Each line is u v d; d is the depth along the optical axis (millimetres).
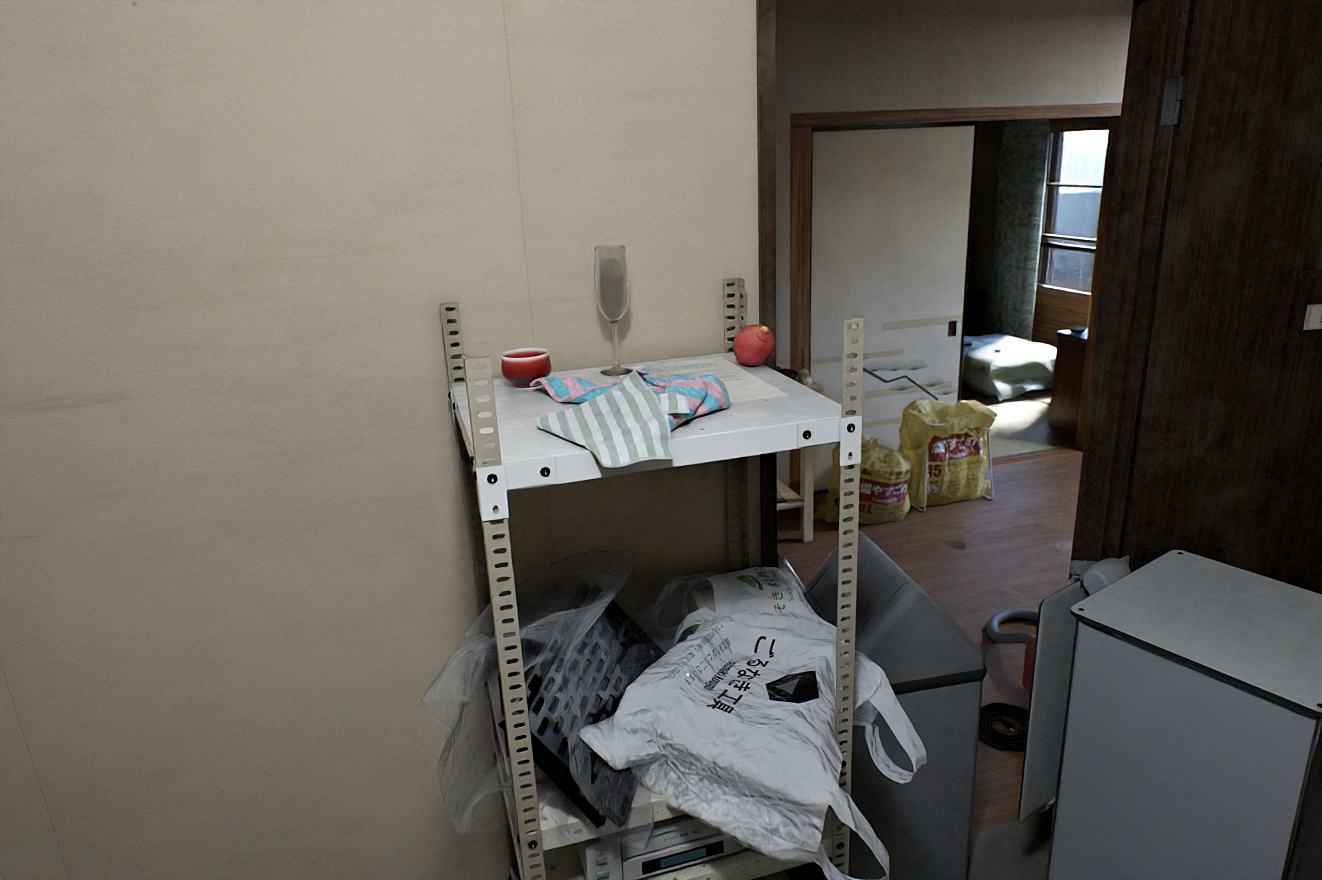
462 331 1524
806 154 4111
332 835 1728
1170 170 1860
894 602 1933
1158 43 1824
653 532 1750
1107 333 2074
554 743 1287
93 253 1326
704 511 1771
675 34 1489
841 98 4085
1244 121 1801
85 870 1598
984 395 6395
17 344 1330
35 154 1270
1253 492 2087
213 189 1350
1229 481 2066
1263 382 1999
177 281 1371
